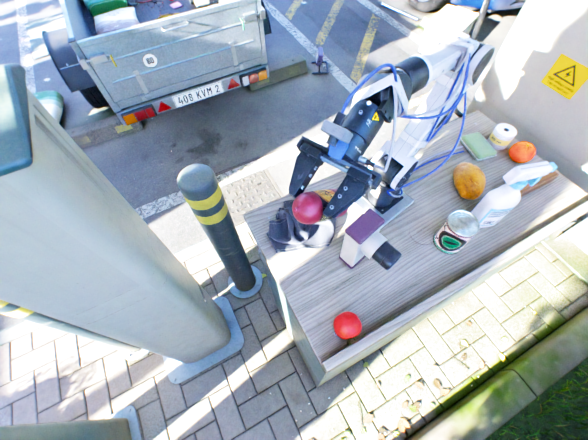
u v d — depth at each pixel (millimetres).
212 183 908
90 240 543
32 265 520
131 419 1328
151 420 1332
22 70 484
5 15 3305
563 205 875
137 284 716
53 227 482
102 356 1474
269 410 1343
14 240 465
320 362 672
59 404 1370
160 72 1839
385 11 3196
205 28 1775
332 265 791
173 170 2089
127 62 1714
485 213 783
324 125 417
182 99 2013
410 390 1374
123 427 1273
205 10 1702
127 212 708
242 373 1424
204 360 1449
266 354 1464
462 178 863
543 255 1713
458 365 1424
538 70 1042
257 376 1415
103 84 1740
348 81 2575
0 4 3444
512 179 678
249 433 1301
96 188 578
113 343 1292
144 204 1943
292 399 1363
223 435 1299
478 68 585
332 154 469
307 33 2995
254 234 844
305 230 832
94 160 2152
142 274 705
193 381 1409
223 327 1374
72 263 562
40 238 486
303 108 2405
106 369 1443
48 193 443
